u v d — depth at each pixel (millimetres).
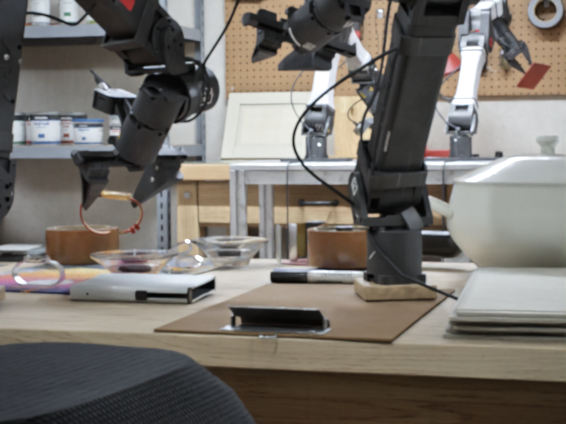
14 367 485
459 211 1519
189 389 478
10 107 1329
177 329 1146
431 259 4402
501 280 1311
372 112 3816
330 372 1163
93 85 4698
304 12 1538
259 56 1598
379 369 1092
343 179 3272
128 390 445
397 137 1298
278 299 1343
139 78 4648
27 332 1179
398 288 1318
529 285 1269
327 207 3842
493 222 1474
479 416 1129
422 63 1245
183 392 473
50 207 4773
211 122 4585
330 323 1174
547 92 4241
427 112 1285
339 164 3270
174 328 1152
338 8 1490
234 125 4461
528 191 1460
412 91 1264
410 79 1254
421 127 1296
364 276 1367
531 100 4280
